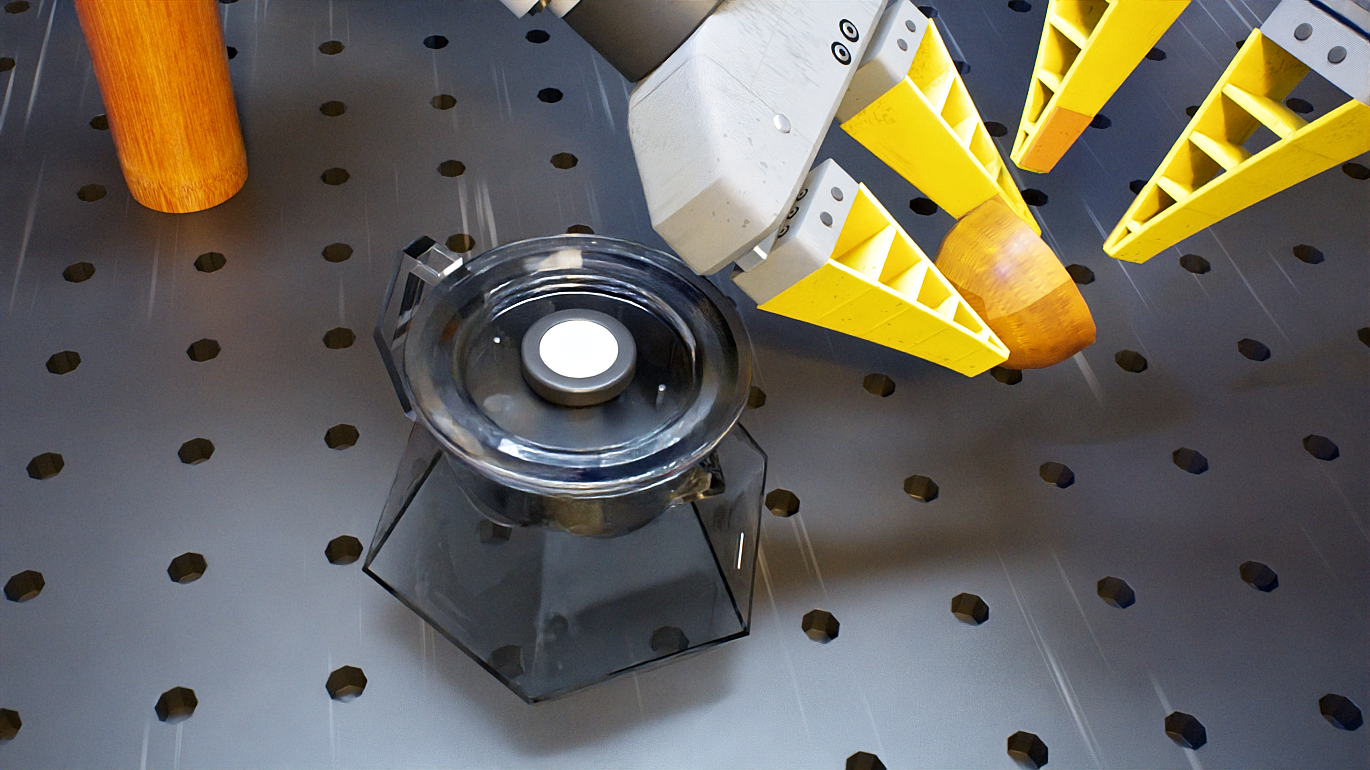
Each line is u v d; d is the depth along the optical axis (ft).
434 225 1.921
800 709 1.405
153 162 1.852
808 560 1.536
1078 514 1.596
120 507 1.557
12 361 1.710
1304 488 1.636
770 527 1.567
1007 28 2.330
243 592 1.482
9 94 2.101
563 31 2.281
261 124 2.071
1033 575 1.533
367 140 2.053
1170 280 1.890
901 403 1.710
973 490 1.616
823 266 1.249
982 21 2.343
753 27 1.307
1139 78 2.235
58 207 1.920
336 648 1.437
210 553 1.516
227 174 1.915
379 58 2.207
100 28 1.714
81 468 1.595
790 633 1.468
